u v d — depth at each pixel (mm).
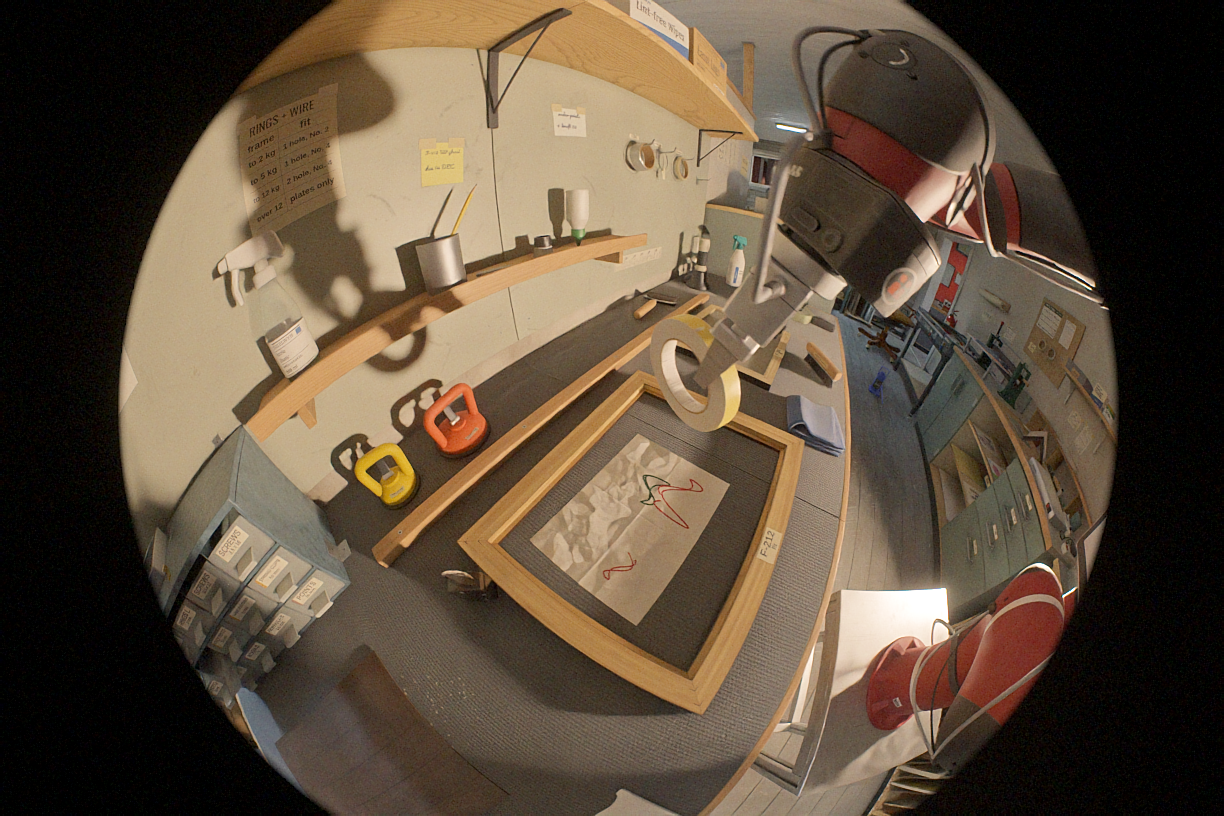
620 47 215
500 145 329
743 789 287
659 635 257
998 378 929
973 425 888
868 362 2531
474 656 219
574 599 289
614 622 270
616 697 200
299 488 262
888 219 61
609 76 343
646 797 93
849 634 286
